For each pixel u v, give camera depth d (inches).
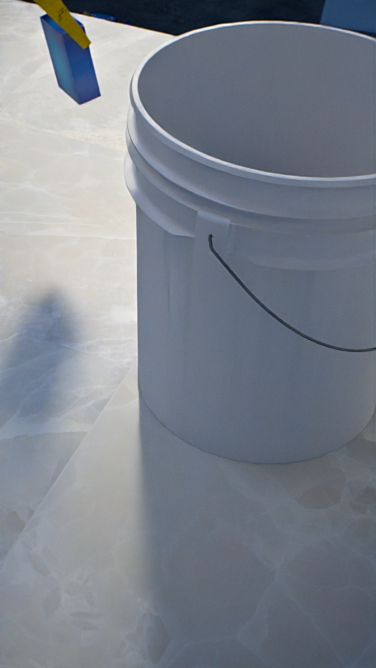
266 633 38.47
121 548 40.97
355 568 40.86
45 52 71.54
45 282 53.00
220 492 43.36
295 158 47.66
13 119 64.72
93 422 45.93
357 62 44.15
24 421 45.75
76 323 50.78
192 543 41.34
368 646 38.30
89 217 57.41
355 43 43.78
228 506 42.83
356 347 41.32
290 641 38.28
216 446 44.51
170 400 44.60
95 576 39.93
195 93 44.61
